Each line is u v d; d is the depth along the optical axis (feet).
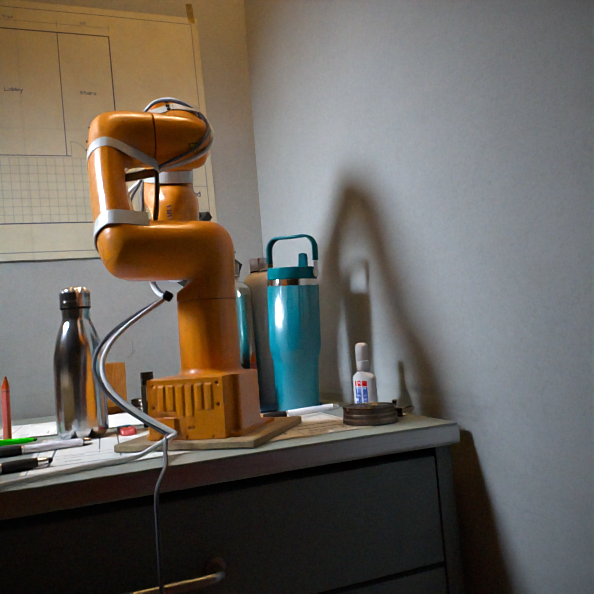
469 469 2.579
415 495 2.486
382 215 3.149
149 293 4.670
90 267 4.529
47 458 2.259
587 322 1.962
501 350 2.349
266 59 4.712
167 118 2.875
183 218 3.267
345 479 2.377
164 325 4.691
